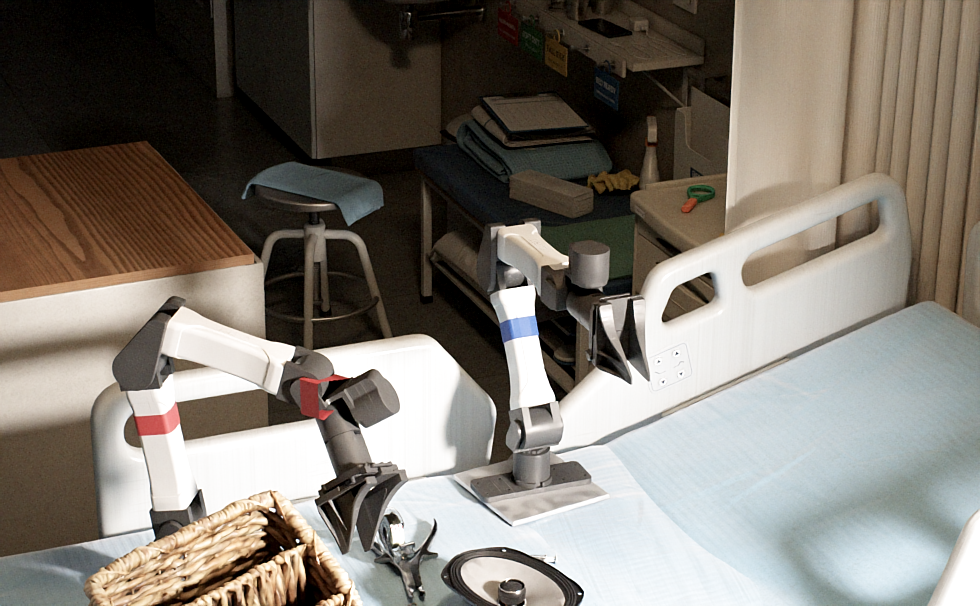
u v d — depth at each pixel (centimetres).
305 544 282.9
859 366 360.3
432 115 680.9
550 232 500.9
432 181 554.2
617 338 296.5
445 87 675.6
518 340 334.2
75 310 385.6
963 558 276.2
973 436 333.8
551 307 314.3
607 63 502.0
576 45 522.4
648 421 366.9
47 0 889.4
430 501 337.7
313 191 523.8
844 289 374.0
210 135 717.6
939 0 370.8
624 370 295.4
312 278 526.8
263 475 339.5
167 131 721.3
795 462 339.2
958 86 379.9
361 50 662.6
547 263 317.1
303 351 292.9
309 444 340.9
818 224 378.0
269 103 707.9
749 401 358.9
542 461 337.2
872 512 322.3
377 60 666.0
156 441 298.1
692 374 366.9
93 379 392.1
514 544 324.5
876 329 369.9
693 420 357.9
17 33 839.1
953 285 395.0
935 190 386.2
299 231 536.3
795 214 364.5
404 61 670.0
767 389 360.9
